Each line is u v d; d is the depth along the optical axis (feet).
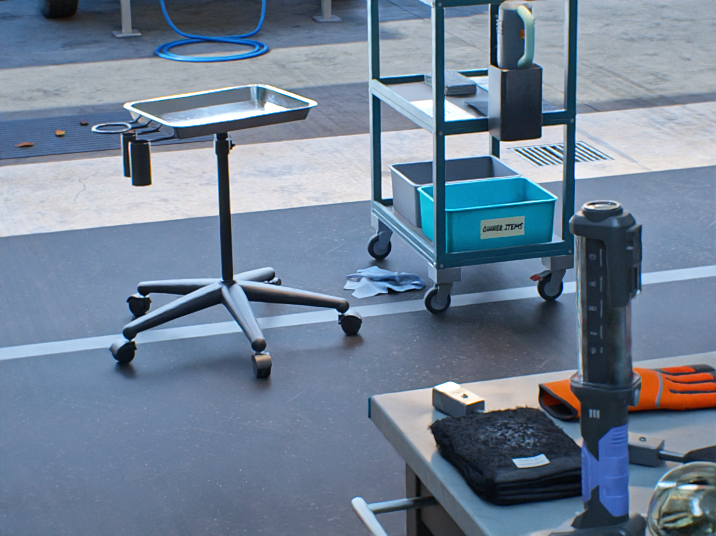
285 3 32.810
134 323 16.098
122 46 29.432
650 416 7.194
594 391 5.852
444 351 16.225
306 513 13.208
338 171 22.031
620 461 5.920
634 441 6.765
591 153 22.596
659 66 27.209
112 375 15.838
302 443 14.385
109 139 23.651
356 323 16.631
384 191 21.167
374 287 17.771
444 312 17.188
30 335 16.822
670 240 19.146
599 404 5.872
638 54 28.048
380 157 18.490
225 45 29.352
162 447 14.366
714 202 20.427
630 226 5.720
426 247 17.134
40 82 27.021
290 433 14.575
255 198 20.998
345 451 14.224
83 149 23.208
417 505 7.146
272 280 17.588
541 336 16.534
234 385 15.563
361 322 16.626
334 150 22.973
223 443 14.416
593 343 5.838
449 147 22.999
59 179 21.933
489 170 18.775
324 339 16.570
